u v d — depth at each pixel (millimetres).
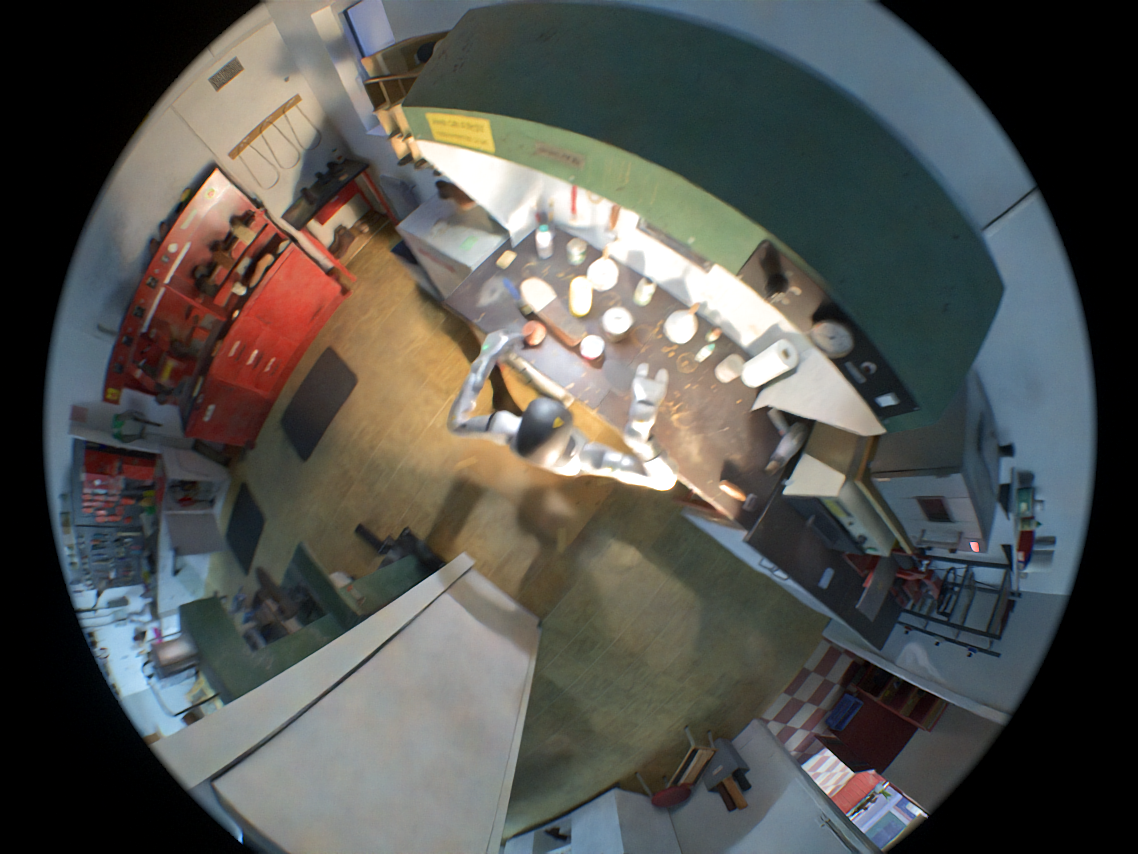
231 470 1854
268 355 1623
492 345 905
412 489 1863
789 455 939
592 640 1711
